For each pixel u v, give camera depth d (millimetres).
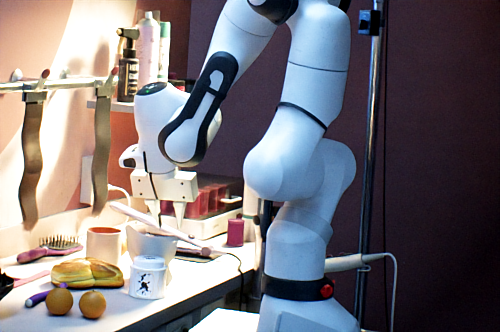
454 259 4173
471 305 4145
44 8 2670
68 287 2340
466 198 4155
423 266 4224
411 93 4247
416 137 4238
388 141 4284
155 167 2368
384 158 4060
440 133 4198
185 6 3341
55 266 2348
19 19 2581
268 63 4497
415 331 4235
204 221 2892
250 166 2012
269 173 1988
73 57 2801
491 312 4113
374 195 4307
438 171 4201
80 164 2864
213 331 2187
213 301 2468
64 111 2780
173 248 2341
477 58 4140
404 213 4256
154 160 2362
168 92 2330
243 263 2669
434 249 4206
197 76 4632
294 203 2115
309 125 2022
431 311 4209
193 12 4641
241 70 2207
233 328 2216
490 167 4118
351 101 4348
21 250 2624
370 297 4312
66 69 2766
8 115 2567
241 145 4546
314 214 2069
